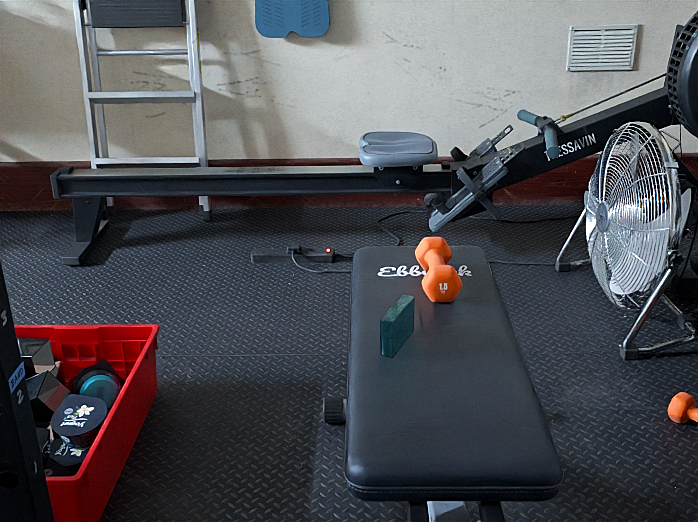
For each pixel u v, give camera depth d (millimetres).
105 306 2376
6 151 3096
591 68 2920
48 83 2988
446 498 1001
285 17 2834
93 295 2446
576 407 1853
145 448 1743
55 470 1503
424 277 1386
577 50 2893
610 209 2144
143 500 1590
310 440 1757
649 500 1563
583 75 2939
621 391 1911
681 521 1510
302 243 2796
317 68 2946
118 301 2405
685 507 1544
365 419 1079
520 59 2920
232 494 1600
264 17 2835
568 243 2502
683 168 2587
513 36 2888
